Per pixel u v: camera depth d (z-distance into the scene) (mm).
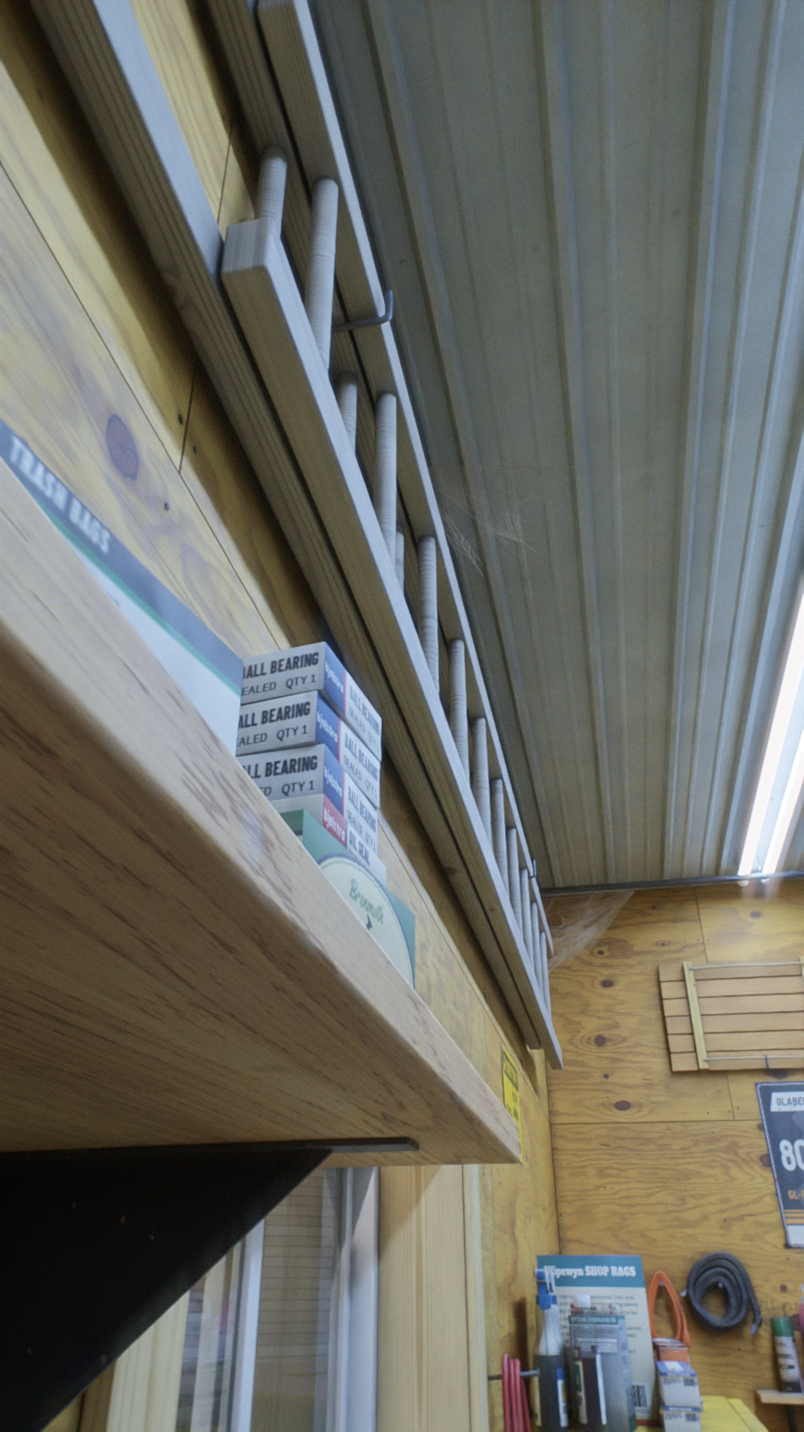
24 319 574
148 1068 287
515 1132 494
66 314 625
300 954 190
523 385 1899
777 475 2112
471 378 1885
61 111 654
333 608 1116
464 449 2017
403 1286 1658
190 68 925
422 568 1571
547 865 4067
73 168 661
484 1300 1822
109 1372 520
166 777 130
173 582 744
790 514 2190
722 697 2903
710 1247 3542
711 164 1517
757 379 1890
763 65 1416
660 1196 3653
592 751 3197
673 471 2100
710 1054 3827
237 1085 311
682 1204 3626
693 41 1390
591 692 2855
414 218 1587
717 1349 3395
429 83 1433
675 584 2418
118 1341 409
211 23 1007
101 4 607
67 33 612
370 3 1332
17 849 144
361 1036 251
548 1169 3548
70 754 118
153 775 127
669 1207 3629
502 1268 2102
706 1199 3618
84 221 667
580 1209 3686
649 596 2472
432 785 1545
